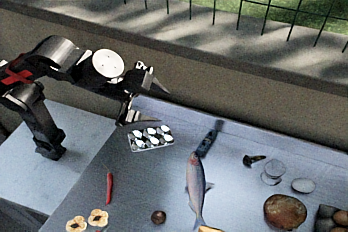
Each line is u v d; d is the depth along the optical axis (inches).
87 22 41.89
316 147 43.19
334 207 40.58
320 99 38.92
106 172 45.37
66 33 46.02
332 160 44.23
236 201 42.72
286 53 37.92
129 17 41.91
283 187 43.56
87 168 45.78
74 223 41.67
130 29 40.79
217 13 41.81
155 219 40.82
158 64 44.17
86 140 51.33
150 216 42.03
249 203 42.55
